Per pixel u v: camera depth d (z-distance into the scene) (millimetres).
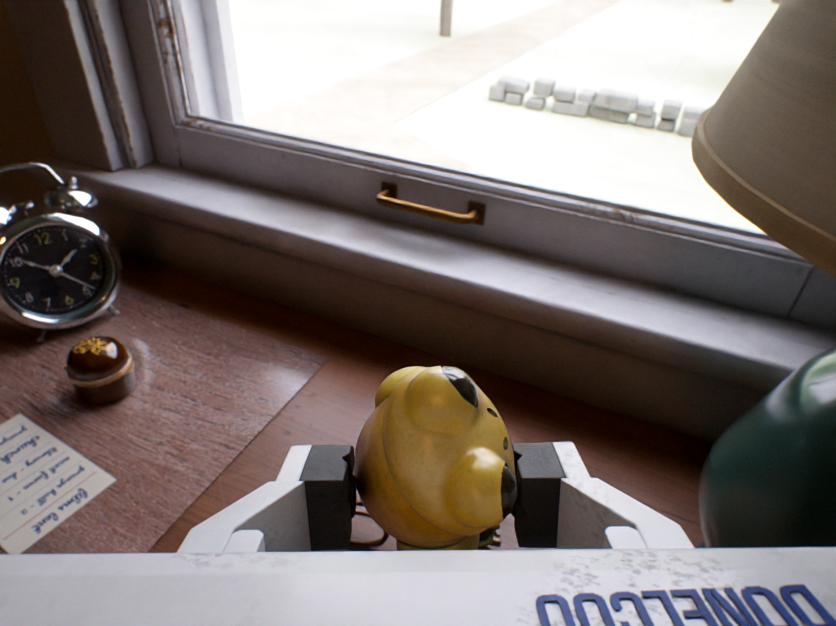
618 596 74
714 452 312
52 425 467
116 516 401
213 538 99
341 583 78
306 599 75
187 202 601
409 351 571
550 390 552
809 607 72
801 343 444
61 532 389
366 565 82
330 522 121
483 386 533
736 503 275
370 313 600
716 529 285
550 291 489
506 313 494
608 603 74
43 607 75
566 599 74
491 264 523
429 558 83
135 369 527
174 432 467
